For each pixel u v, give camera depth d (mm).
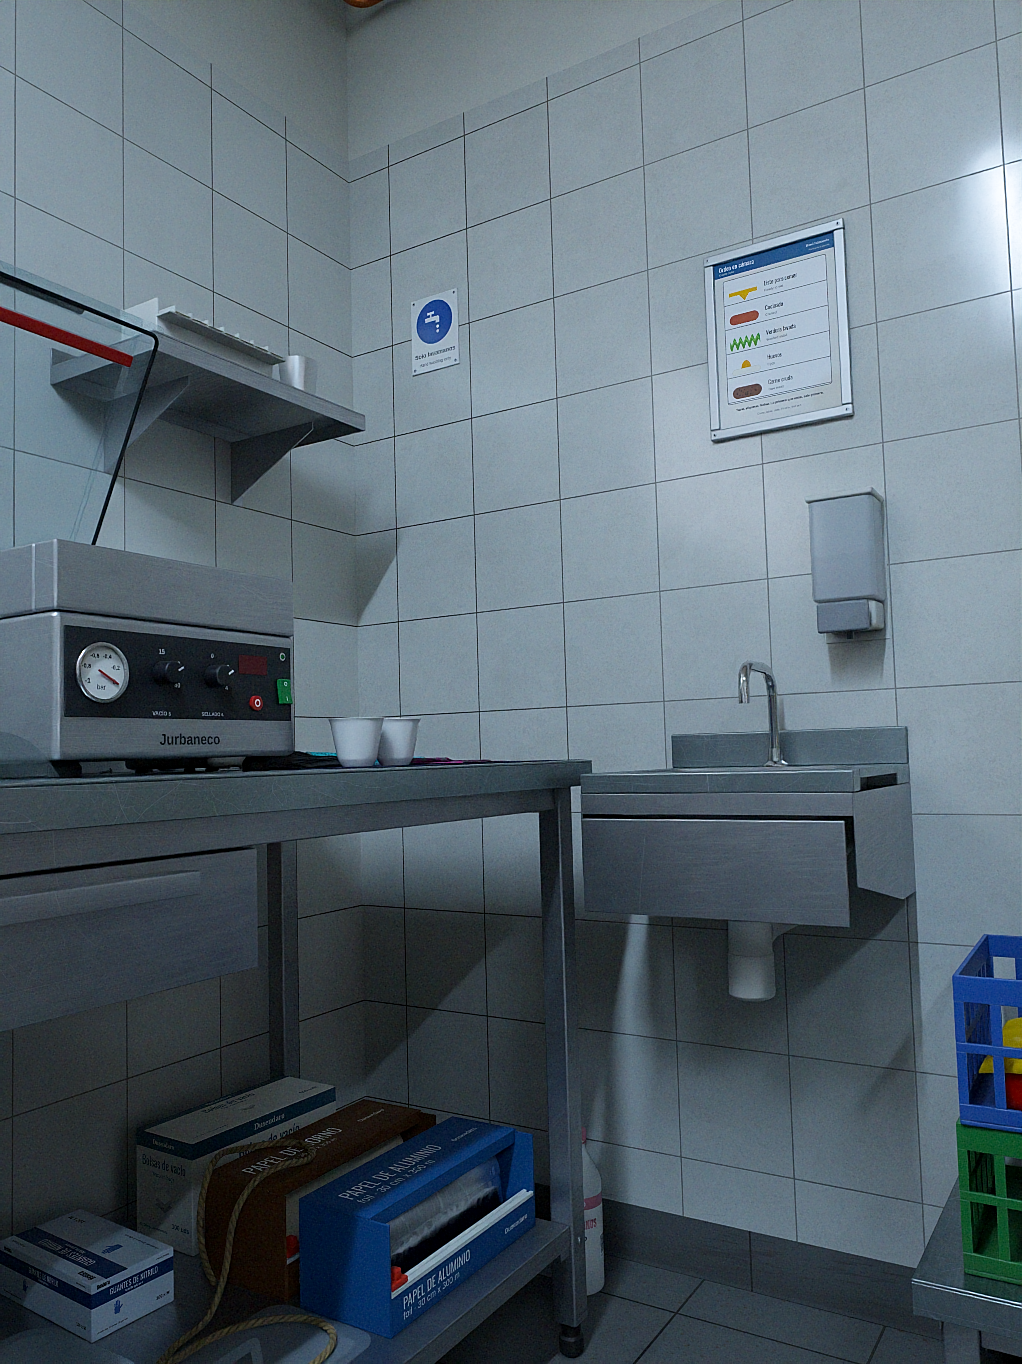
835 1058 1679
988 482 1592
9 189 1606
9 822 808
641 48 1939
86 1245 1388
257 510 2017
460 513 2117
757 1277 1731
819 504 1645
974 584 1597
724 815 1448
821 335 1733
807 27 1772
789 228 1775
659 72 1918
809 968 1707
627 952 1881
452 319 2142
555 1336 1619
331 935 2125
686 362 1866
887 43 1699
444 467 2143
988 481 1592
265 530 2032
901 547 1656
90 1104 1633
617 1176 1874
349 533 2247
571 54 2022
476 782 1363
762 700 1767
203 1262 1398
